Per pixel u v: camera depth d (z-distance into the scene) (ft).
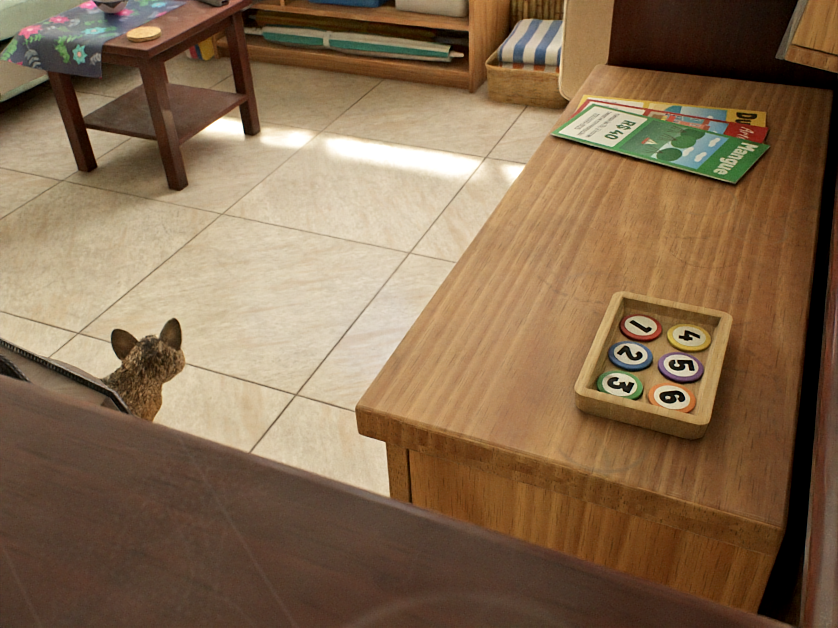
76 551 0.632
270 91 10.382
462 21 9.792
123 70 11.129
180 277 7.118
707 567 1.791
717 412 1.885
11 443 0.727
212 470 0.693
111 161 8.953
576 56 8.355
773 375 1.978
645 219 2.568
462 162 8.659
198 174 8.644
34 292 7.012
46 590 0.605
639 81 3.446
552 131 3.094
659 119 3.109
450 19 9.866
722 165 2.801
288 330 6.473
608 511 1.816
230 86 10.557
